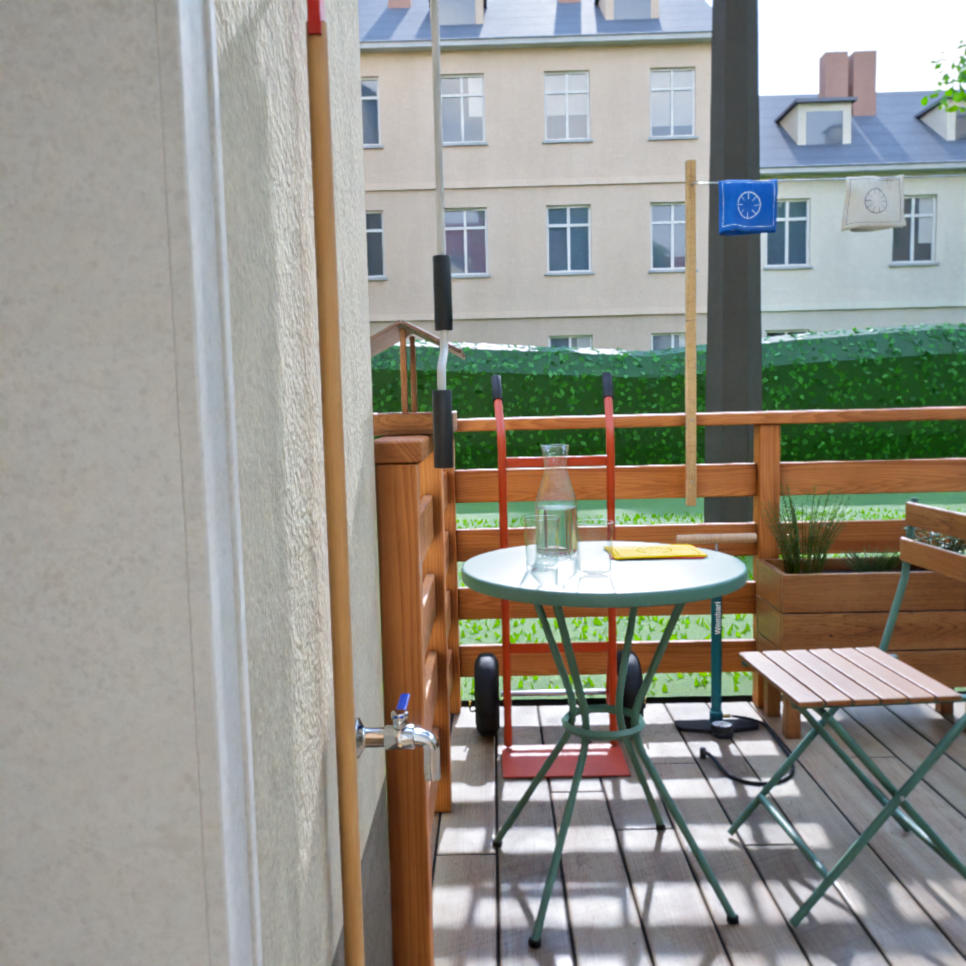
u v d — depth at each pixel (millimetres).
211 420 601
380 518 1543
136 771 602
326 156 961
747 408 5854
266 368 812
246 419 742
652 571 1843
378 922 1456
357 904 1043
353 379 1322
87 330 574
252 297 770
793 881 1993
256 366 777
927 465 3018
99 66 559
